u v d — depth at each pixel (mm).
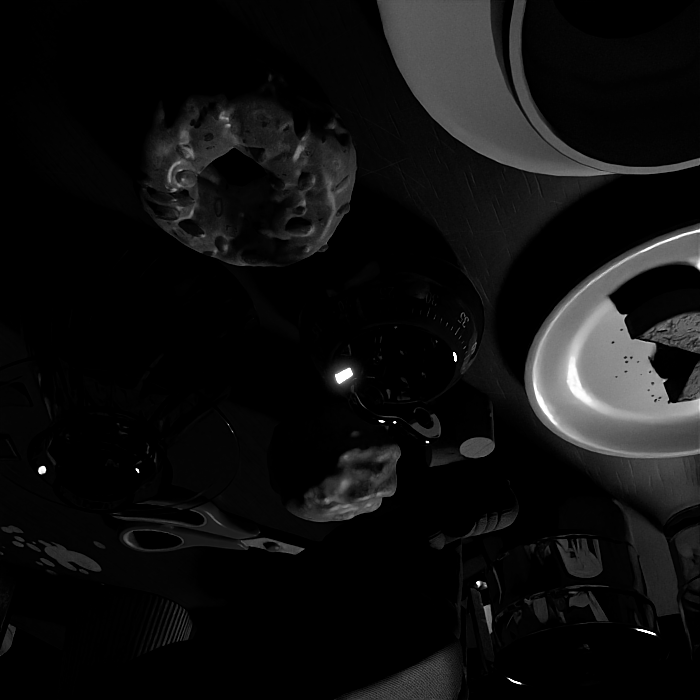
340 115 276
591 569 423
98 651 547
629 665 462
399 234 318
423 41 238
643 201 304
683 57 230
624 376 371
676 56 231
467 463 445
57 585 570
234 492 470
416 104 273
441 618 199
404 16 231
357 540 206
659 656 439
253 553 530
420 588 211
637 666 457
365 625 186
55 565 545
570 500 456
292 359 377
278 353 374
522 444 431
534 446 432
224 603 593
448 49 243
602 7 228
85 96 271
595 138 221
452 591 211
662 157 212
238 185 294
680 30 229
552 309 326
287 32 253
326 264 330
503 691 887
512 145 265
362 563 204
